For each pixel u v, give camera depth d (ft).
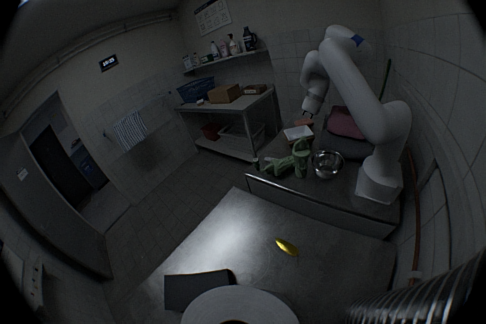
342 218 1.259
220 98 5.086
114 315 1.689
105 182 8.593
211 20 4.837
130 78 4.976
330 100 4.352
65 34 1.496
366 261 0.723
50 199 2.159
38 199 1.465
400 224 0.959
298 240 1.089
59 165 5.793
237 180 6.239
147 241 4.503
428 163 0.639
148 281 0.927
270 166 1.641
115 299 2.277
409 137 1.234
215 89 5.250
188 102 6.760
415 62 0.870
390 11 1.152
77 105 3.334
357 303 0.453
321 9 2.710
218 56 5.297
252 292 0.353
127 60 4.584
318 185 1.472
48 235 1.254
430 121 0.646
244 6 3.827
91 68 3.396
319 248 0.974
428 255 0.316
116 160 5.217
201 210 5.382
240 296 0.346
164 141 7.085
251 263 1.026
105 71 3.958
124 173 5.604
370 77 3.062
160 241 4.477
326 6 2.564
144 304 0.711
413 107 0.978
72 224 2.838
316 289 0.717
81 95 3.381
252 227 1.301
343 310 0.501
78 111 3.430
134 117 4.765
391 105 0.683
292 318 0.251
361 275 0.656
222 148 7.068
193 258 1.133
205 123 8.945
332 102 4.345
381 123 0.655
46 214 1.604
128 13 3.393
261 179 1.758
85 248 2.744
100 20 2.506
